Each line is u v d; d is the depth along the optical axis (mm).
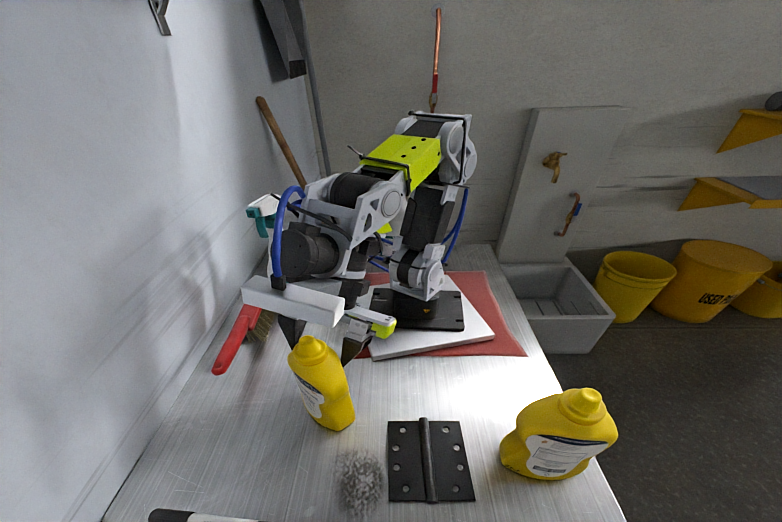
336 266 370
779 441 1291
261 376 575
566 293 1870
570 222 1614
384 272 826
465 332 623
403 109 1414
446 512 399
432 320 641
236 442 479
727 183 1508
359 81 1346
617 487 1176
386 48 1267
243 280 794
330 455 459
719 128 1433
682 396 1465
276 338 650
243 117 800
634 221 1766
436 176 497
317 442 475
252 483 433
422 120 451
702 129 1438
